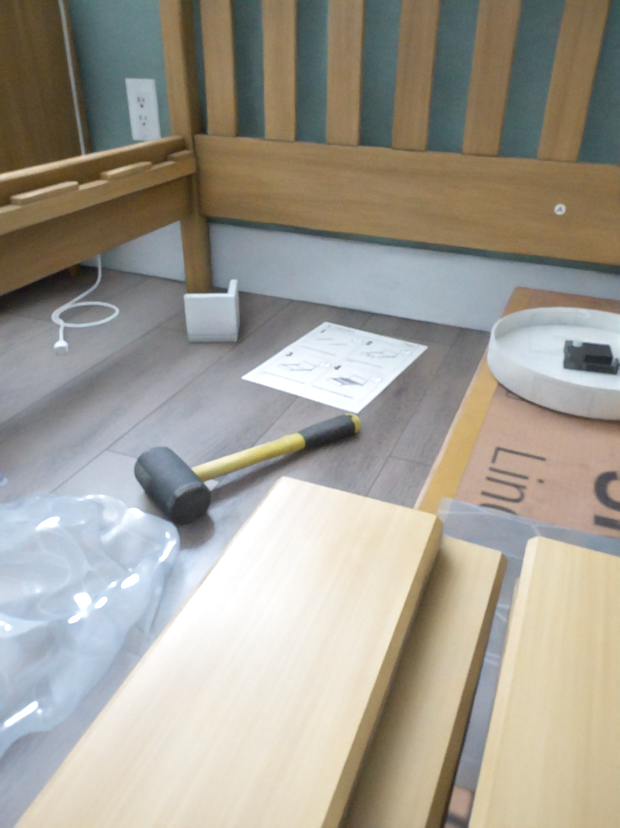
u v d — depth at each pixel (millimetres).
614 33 951
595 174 991
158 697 172
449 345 1180
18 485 809
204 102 1253
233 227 1343
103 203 1054
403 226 1149
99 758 157
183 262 1434
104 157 1034
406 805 162
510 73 978
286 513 237
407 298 1263
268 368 1092
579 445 703
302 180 1183
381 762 172
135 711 168
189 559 699
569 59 939
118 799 149
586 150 1036
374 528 230
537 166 1018
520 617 197
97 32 1273
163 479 736
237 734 163
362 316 1295
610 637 190
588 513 602
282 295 1373
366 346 1172
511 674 179
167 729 164
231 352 1146
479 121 1024
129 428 926
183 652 184
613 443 705
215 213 1288
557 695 173
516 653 185
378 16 1063
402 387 1039
